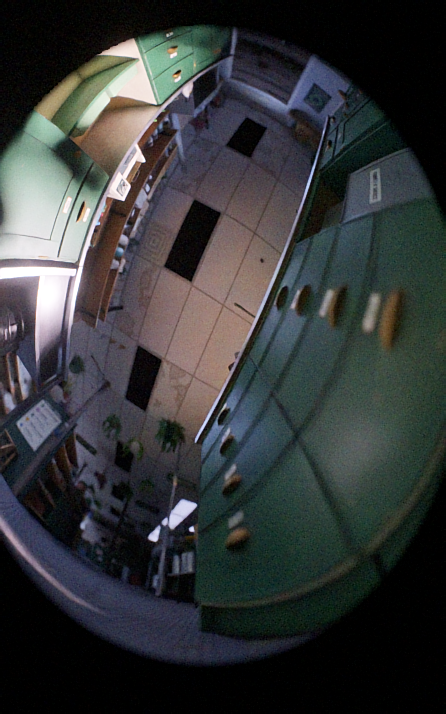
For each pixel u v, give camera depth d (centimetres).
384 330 13.1
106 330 265.1
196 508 401.6
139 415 308.1
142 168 109.8
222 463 52.5
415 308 7.3
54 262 56.6
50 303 54.3
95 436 334.2
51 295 53.3
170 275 243.8
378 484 7.1
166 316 259.6
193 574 79.9
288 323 48.0
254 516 25.7
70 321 72.2
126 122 40.0
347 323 23.4
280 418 35.1
